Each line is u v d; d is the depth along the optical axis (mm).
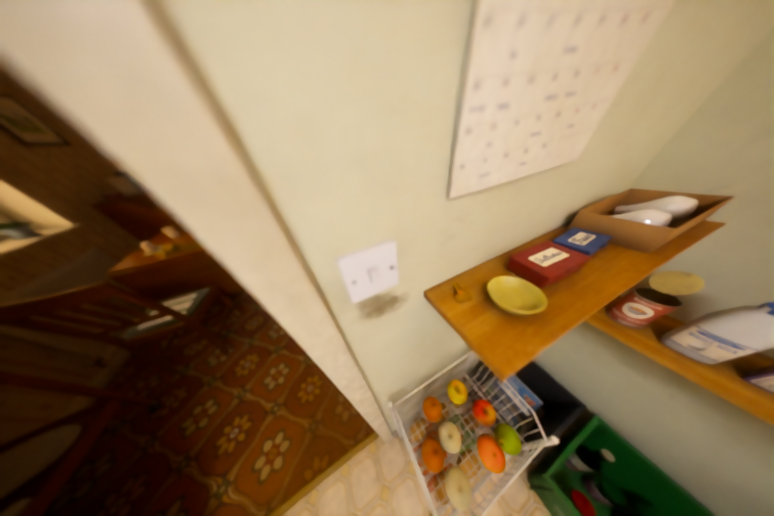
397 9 131
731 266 482
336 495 923
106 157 2254
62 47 86
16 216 1587
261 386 1336
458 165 214
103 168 2161
